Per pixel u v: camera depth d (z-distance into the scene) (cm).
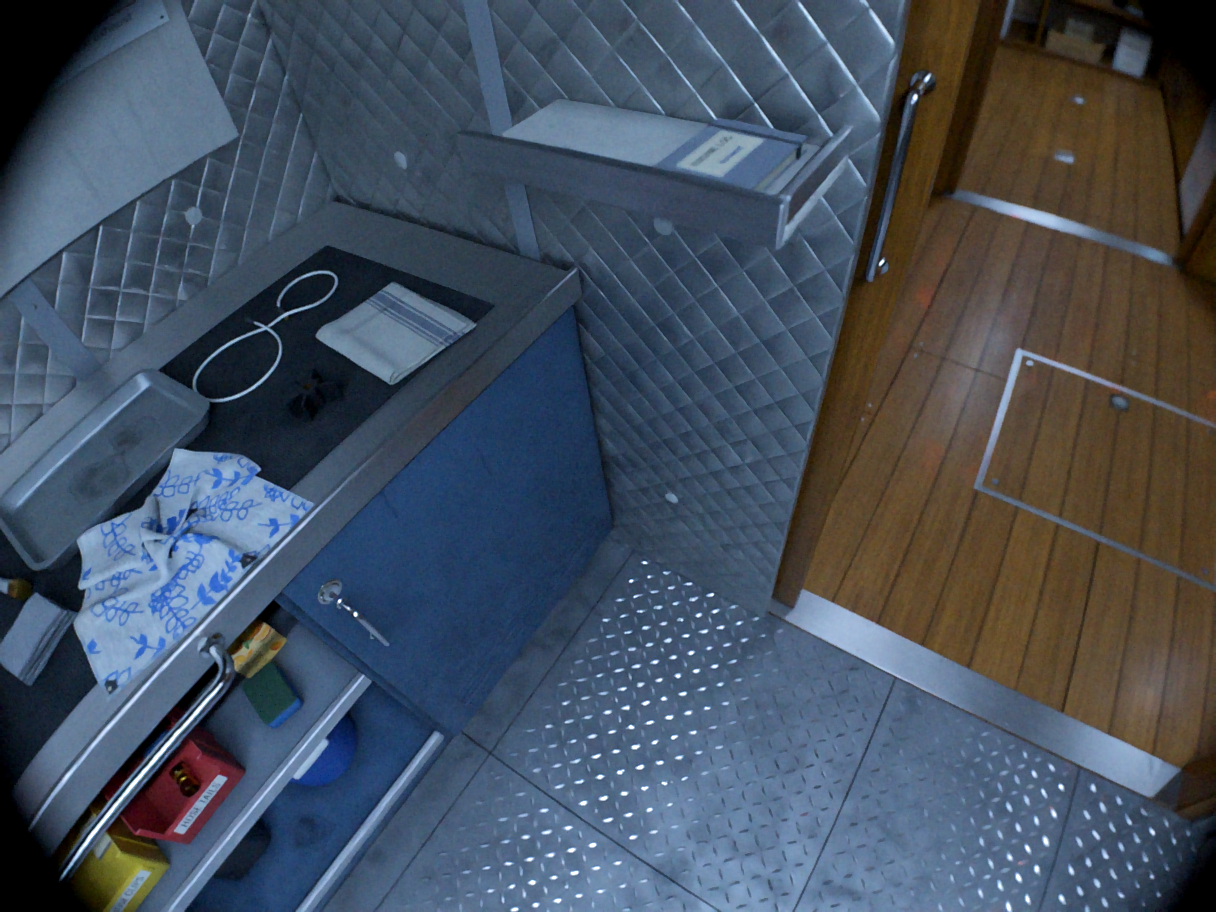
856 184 62.4
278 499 71.6
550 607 143.3
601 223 86.5
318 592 77.0
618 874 118.8
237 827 82.5
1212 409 179.3
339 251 105.6
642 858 120.4
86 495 74.5
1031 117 315.4
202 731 90.9
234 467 74.4
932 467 174.3
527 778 131.7
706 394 100.9
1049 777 121.6
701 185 52.3
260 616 107.5
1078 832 114.1
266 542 68.3
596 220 86.6
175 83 83.4
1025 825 116.6
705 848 120.7
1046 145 293.6
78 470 77.5
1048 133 302.5
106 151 79.2
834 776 127.0
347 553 79.0
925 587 152.0
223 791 86.9
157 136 84.9
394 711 133.0
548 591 138.9
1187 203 229.8
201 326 96.4
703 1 56.7
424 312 90.8
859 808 122.6
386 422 78.7
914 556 157.6
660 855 120.5
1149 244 236.4
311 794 122.6
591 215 86.4
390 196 109.3
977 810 119.6
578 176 58.9
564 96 74.0
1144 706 127.9
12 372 80.6
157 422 81.8
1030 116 316.3
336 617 81.8
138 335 96.8
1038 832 115.3
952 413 186.1
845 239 67.8
